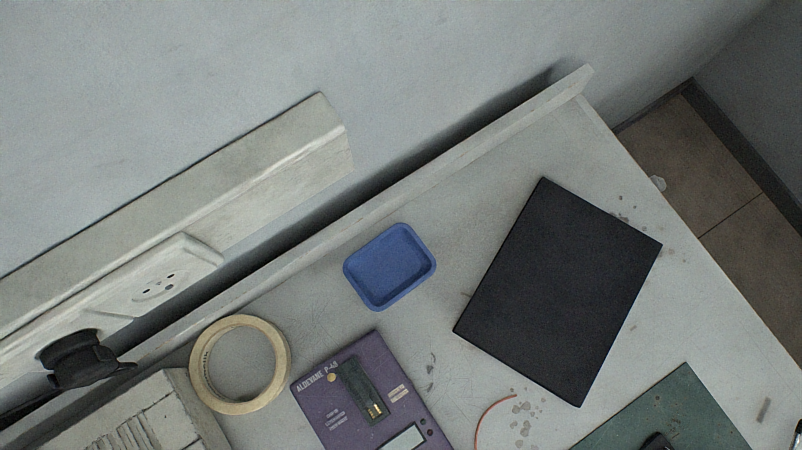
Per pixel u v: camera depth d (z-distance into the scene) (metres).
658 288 0.598
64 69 0.226
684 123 1.489
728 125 1.419
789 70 1.190
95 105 0.254
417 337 0.584
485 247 0.607
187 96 0.288
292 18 0.284
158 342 0.531
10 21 0.193
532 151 0.635
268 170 0.349
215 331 0.560
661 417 0.564
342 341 0.582
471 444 0.559
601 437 0.559
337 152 0.388
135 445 0.492
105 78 0.243
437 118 0.551
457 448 0.558
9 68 0.210
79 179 0.295
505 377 0.575
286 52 0.306
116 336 0.548
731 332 0.588
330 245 0.579
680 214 1.428
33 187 0.278
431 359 0.578
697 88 1.441
